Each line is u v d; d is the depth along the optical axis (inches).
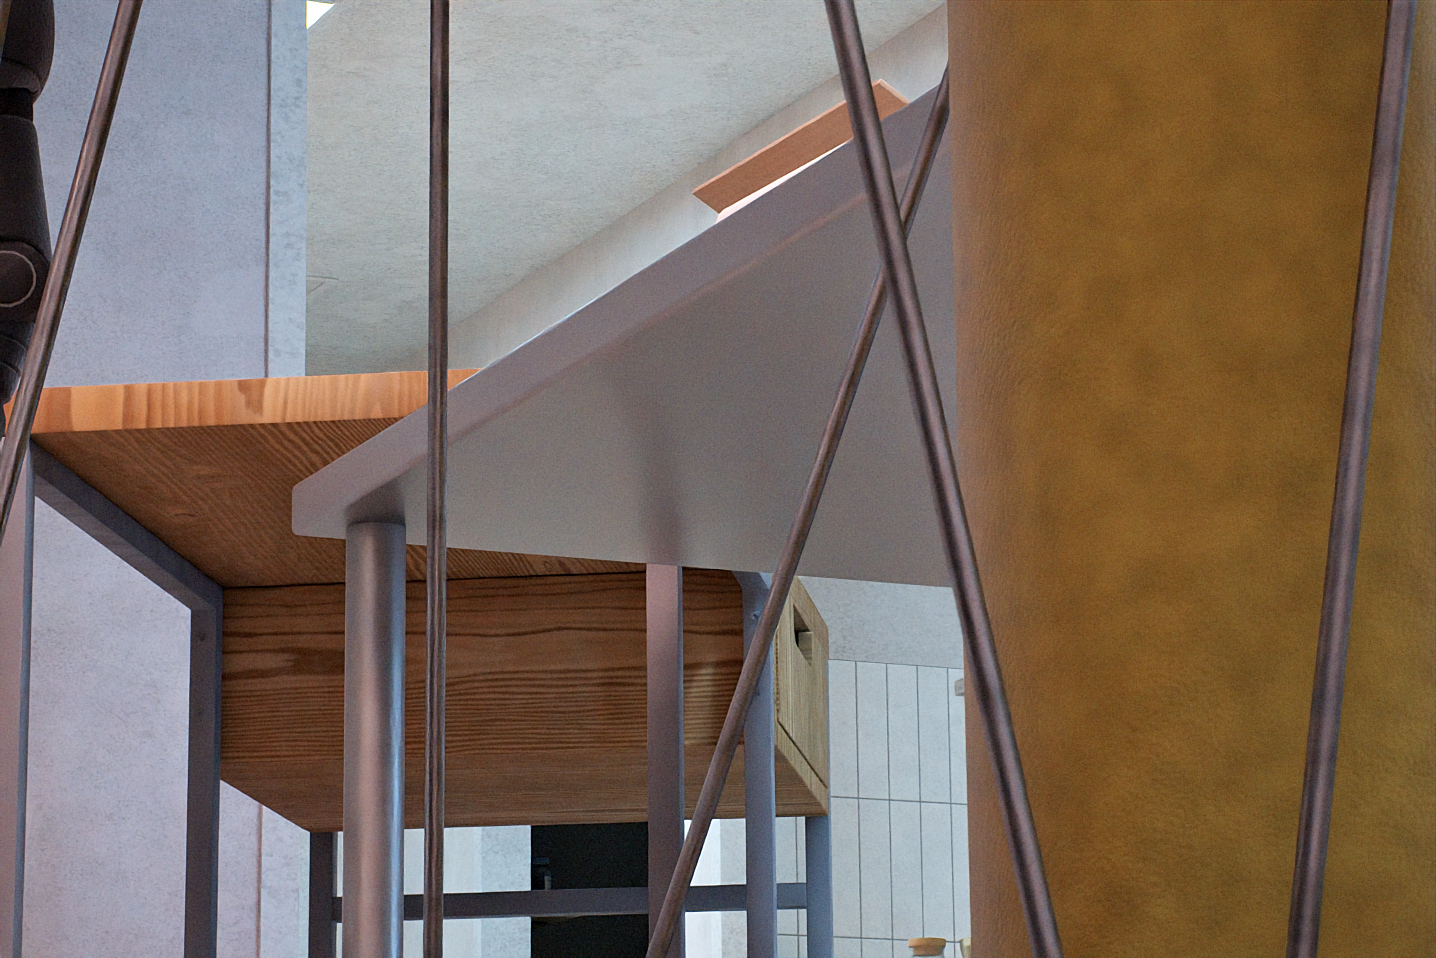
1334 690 34.72
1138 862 35.80
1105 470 36.61
